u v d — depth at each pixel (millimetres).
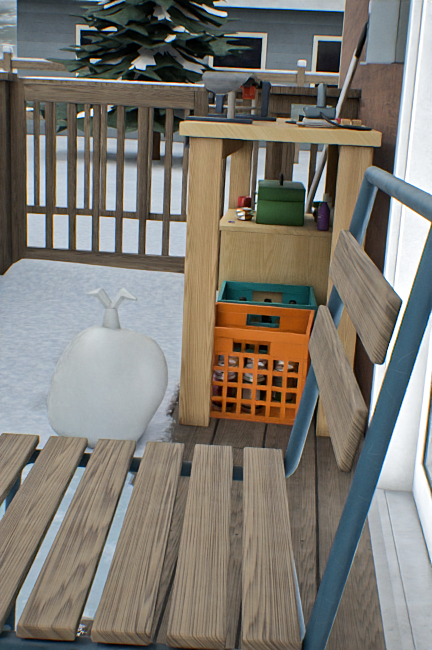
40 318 3598
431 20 1875
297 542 1883
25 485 1057
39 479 1076
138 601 827
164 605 1629
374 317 764
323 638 781
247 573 886
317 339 1073
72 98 4212
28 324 3493
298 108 4093
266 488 1083
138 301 3920
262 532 972
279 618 811
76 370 2250
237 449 2370
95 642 797
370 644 1539
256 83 2884
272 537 962
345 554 758
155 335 3432
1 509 1954
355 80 4620
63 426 2290
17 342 3237
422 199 751
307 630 788
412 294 704
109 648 793
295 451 1184
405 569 1783
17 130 4278
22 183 4341
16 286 4036
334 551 763
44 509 999
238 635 1549
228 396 2621
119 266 4397
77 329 3460
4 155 4264
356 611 1637
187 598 836
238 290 3192
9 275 4122
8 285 4041
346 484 2185
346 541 755
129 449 1181
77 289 4009
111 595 835
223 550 929
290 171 4170
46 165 4309
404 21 2043
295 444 1183
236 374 2719
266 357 2532
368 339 767
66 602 819
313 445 2424
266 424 2571
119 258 4387
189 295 2432
